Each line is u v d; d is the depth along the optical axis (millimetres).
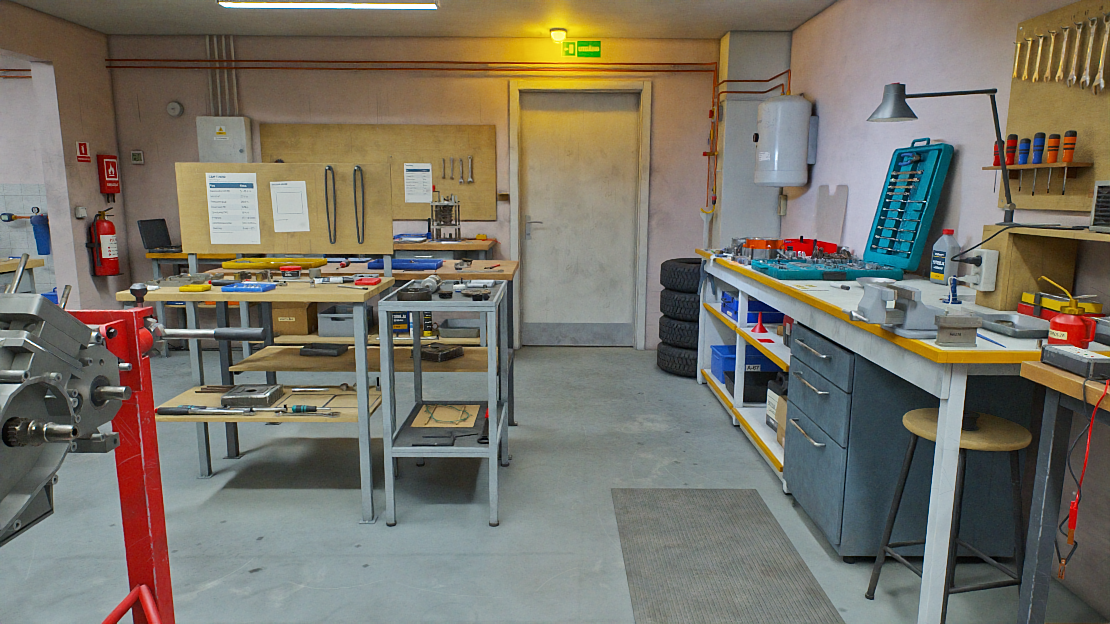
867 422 2354
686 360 4854
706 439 3684
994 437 1933
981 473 2387
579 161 5584
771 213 5280
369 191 2989
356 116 5410
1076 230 2045
